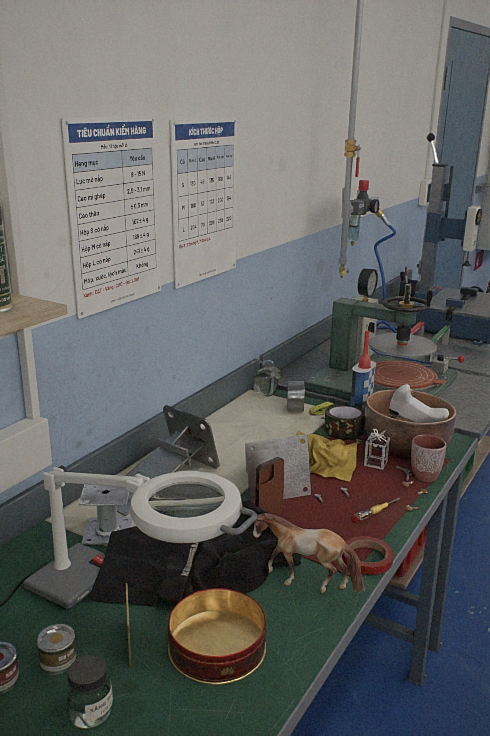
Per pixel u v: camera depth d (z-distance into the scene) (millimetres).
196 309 1978
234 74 1910
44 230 1444
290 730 1108
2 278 1221
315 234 2541
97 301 1610
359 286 2390
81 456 1683
